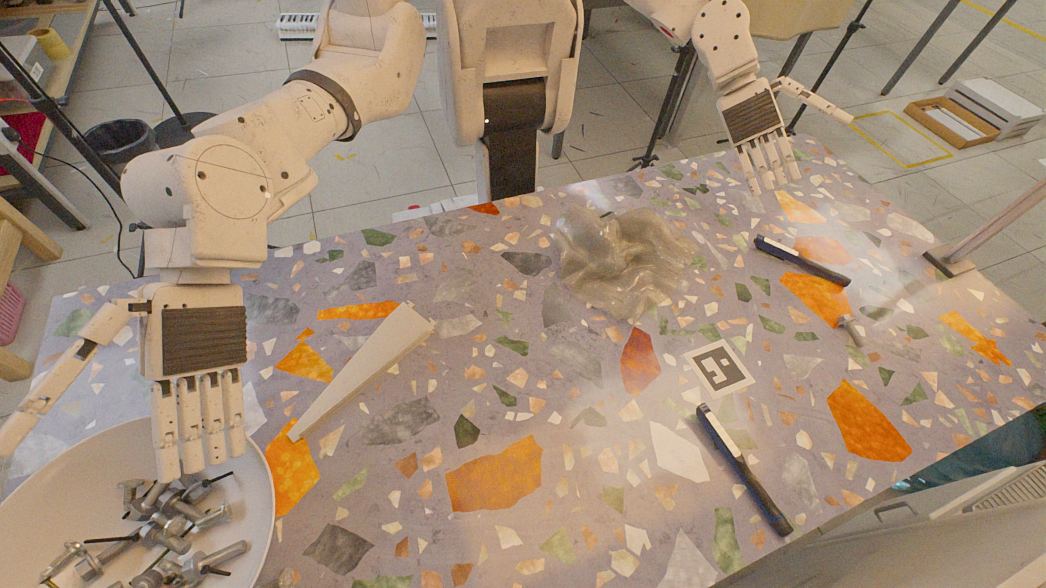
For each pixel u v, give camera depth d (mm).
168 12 2749
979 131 2588
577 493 521
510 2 628
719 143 2354
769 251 766
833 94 2773
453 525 492
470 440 548
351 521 487
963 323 718
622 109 2491
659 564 485
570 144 2263
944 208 2185
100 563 421
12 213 1462
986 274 1936
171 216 387
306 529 479
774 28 1560
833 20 1654
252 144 432
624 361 630
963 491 939
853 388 632
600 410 584
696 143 2351
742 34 656
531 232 764
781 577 947
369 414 558
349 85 539
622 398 596
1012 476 911
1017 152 2537
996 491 848
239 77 2393
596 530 500
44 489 420
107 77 2301
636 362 630
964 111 2666
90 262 1622
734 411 597
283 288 659
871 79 2930
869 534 1007
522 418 570
